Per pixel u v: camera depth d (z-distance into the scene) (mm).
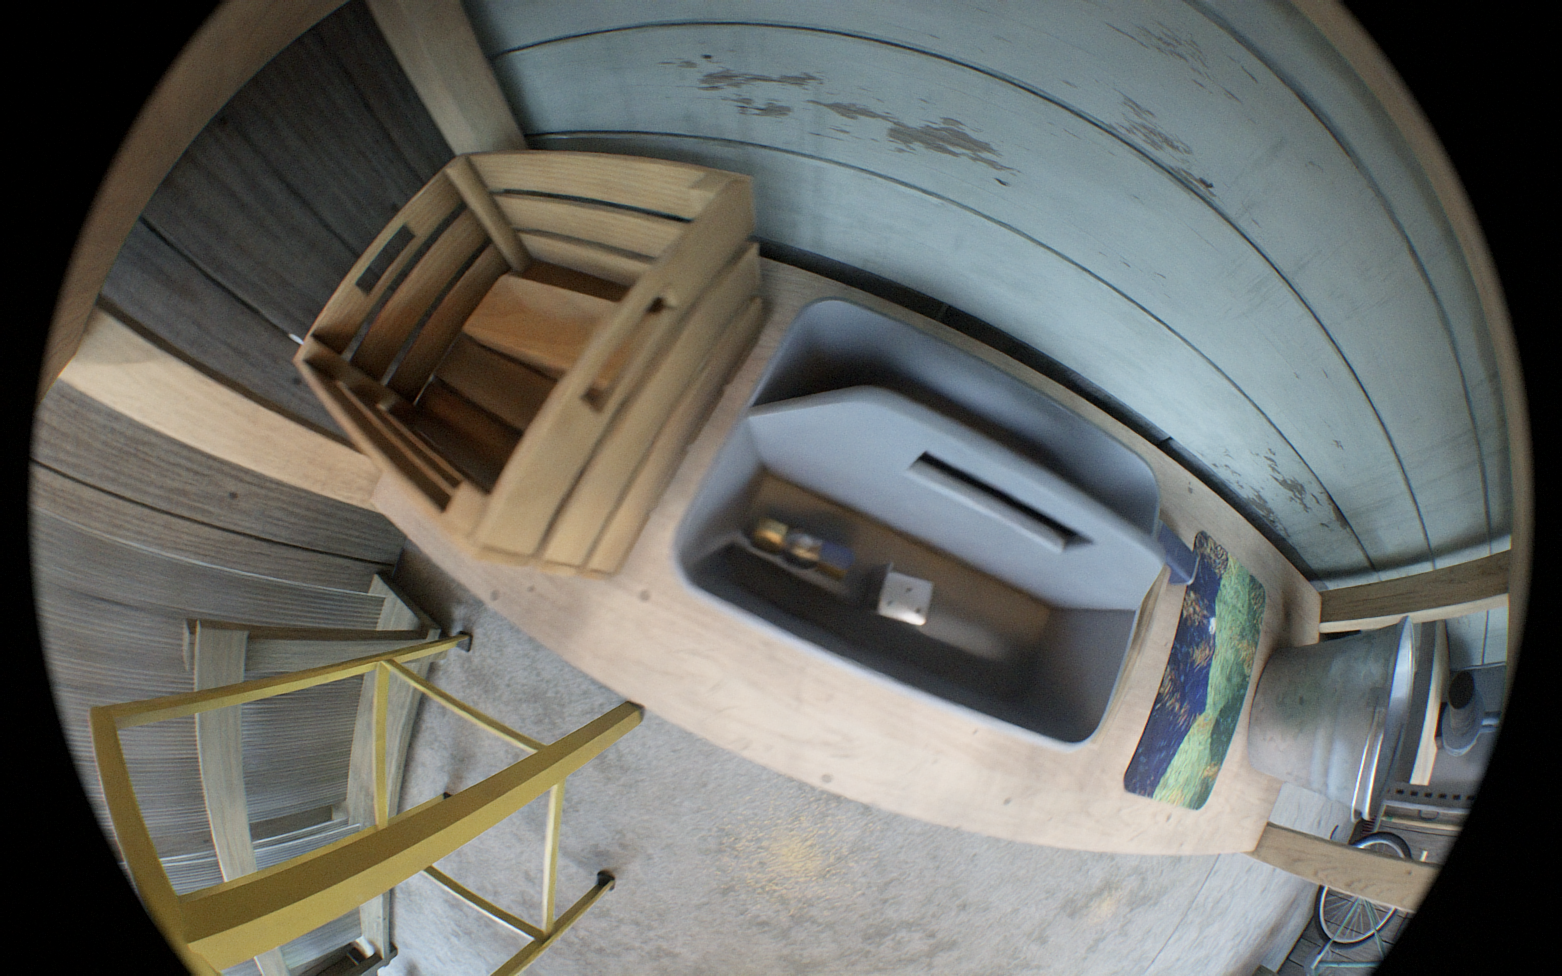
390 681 509
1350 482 218
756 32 221
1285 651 315
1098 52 124
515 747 558
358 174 246
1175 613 365
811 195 405
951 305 476
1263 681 321
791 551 353
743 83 282
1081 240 294
